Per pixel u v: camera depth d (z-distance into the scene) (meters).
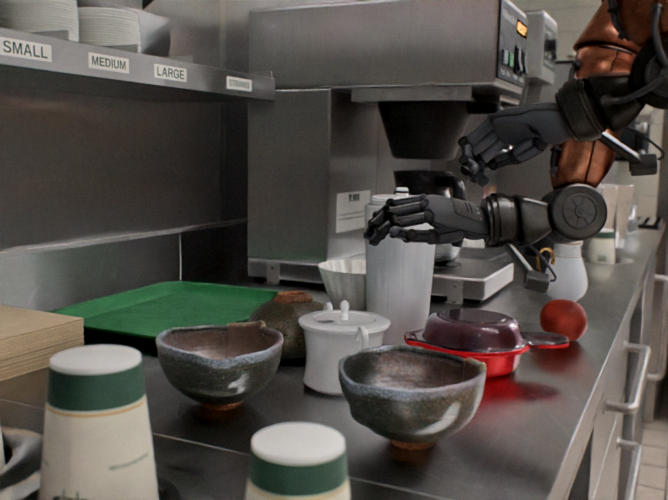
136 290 1.237
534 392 0.807
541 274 0.843
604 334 1.075
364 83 1.308
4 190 1.083
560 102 0.732
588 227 0.854
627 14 0.685
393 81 1.284
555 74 2.740
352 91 1.328
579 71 0.884
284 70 1.374
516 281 1.507
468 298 1.272
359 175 1.483
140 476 0.512
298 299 0.931
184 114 1.451
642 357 1.517
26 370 0.841
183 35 1.430
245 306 1.206
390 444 0.657
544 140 0.770
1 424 0.687
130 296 1.217
